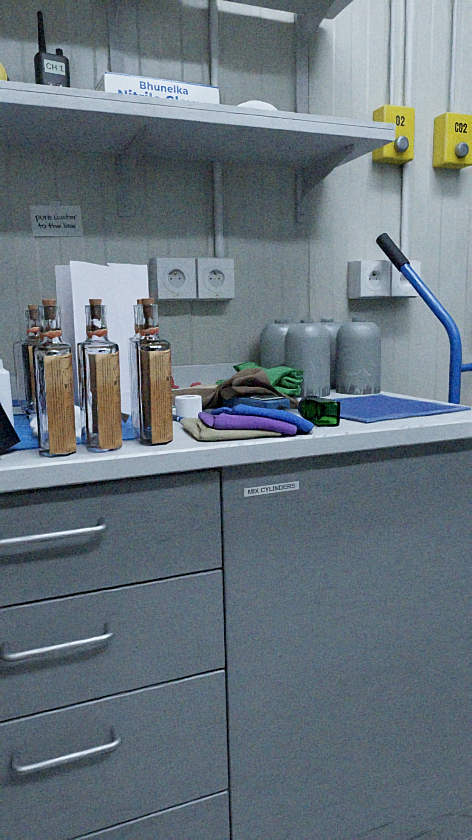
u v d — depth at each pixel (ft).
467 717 3.516
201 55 4.229
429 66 4.893
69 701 2.615
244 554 2.819
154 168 4.229
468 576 3.352
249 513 2.796
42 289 4.081
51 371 2.352
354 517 3.014
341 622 3.082
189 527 2.697
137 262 4.283
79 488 2.492
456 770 3.549
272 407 3.205
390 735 3.320
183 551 2.704
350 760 3.243
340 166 4.741
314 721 3.115
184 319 4.470
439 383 5.408
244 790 3.021
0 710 2.512
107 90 3.408
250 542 2.821
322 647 3.063
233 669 2.891
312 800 3.189
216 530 2.748
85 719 2.655
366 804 3.332
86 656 2.613
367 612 3.134
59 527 2.486
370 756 3.290
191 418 3.021
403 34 4.766
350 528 3.015
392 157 4.715
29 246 4.012
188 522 2.692
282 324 4.353
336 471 2.935
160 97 3.525
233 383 3.390
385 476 3.045
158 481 2.612
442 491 3.194
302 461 2.857
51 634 2.542
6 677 2.500
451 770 3.534
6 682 2.503
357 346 4.072
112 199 4.158
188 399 3.262
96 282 3.177
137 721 2.748
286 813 3.139
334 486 2.943
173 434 2.859
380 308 5.068
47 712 2.592
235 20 4.278
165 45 4.132
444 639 3.358
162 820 2.874
